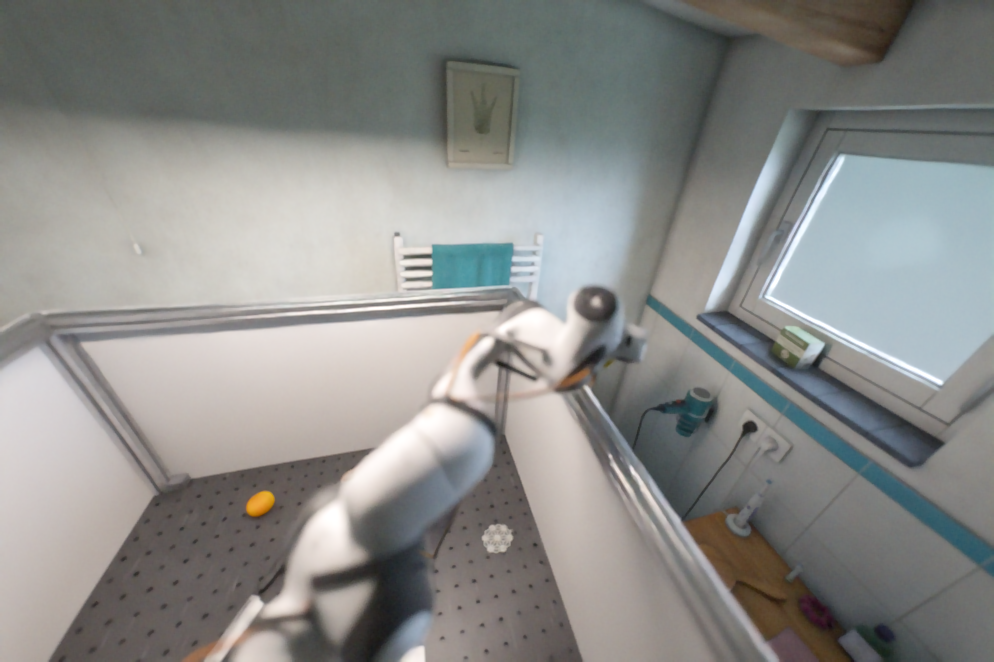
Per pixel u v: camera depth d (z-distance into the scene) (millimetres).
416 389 1262
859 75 838
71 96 819
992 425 699
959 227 802
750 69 1072
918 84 754
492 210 1202
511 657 868
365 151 1012
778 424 1066
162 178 926
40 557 829
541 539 1108
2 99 798
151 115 863
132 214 949
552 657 878
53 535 857
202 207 979
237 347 1009
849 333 996
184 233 999
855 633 886
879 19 750
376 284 1226
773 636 928
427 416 449
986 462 710
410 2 877
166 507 1120
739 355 1181
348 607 367
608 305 522
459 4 903
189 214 979
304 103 921
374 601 360
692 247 1335
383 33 892
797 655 898
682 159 1294
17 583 783
